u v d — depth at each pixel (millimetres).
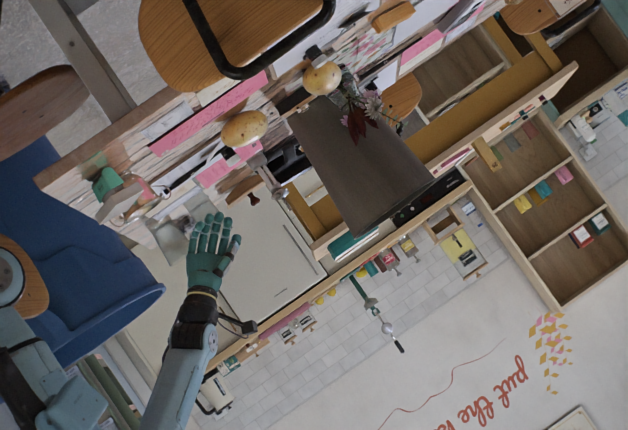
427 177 3104
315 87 2781
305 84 2791
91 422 2202
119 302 4193
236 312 8117
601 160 8789
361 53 3049
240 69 2197
